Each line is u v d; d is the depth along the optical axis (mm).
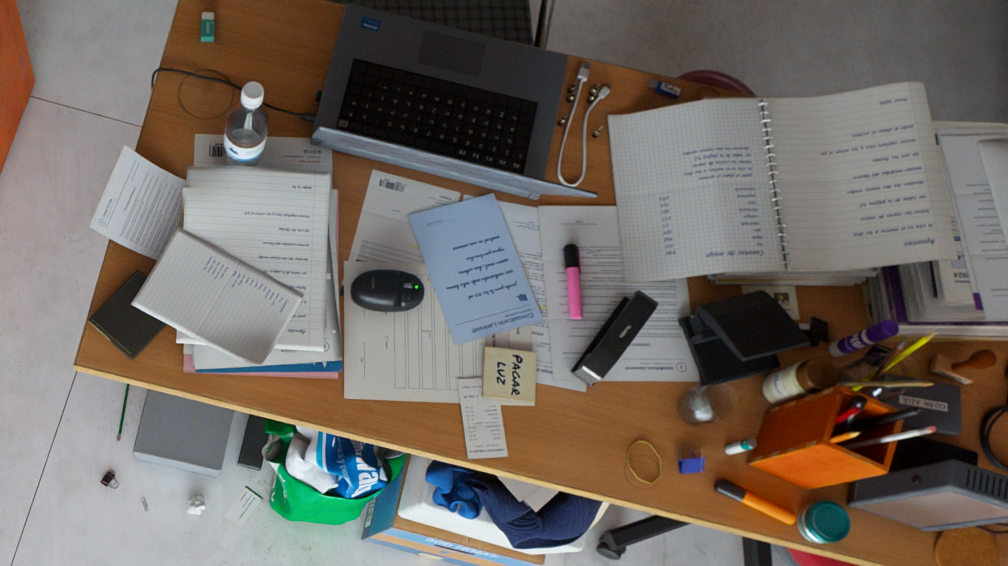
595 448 1231
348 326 1270
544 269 1287
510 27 1583
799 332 1179
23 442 1994
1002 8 2222
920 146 1218
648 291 1279
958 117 2156
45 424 2003
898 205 1213
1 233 2103
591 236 1297
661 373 1253
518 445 1233
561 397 1247
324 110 1323
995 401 1242
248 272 1261
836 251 1231
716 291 1280
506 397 1239
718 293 1279
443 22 1582
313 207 1275
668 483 1220
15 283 2076
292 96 1351
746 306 1211
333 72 1336
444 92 1328
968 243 1187
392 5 1581
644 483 1220
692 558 1931
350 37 1349
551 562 1930
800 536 1203
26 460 1985
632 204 1304
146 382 1255
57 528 1952
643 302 1220
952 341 1262
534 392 1241
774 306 1205
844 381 1229
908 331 1237
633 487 1219
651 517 1838
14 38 1954
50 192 2125
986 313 1166
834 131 1263
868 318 1269
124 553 1940
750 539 1816
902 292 1239
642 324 1215
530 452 1230
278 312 1252
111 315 1263
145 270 1291
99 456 1986
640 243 1289
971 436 1232
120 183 1292
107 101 2176
